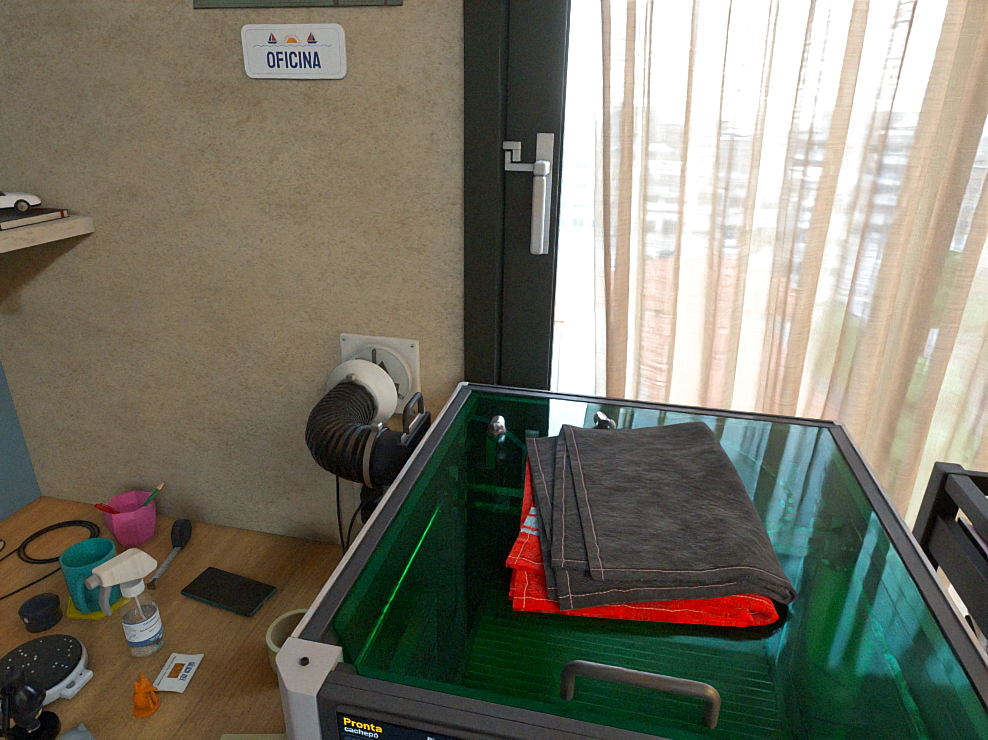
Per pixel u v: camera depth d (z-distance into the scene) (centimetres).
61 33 97.2
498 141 88.2
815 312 86.5
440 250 97.1
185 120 98.1
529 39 85.6
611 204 79.5
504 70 87.4
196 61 94.3
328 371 109.5
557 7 83.5
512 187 93.4
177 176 102.0
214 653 98.6
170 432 122.4
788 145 76.8
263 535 125.5
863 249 77.1
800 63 73.3
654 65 73.4
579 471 62.7
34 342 121.4
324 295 104.2
